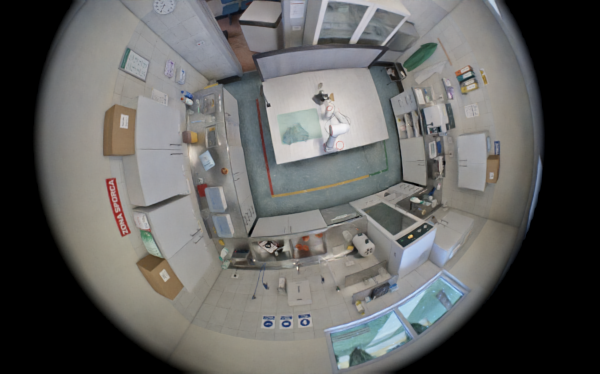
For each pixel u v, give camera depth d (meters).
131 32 0.598
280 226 2.103
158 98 1.231
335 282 1.163
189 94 1.785
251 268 1.665
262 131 2.761
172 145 1.139
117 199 0.524
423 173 1.927
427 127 1.772
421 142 1.959
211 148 1.842
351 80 2.101
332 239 1.743
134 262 0.400
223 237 1.746
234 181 1.933
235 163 2.120
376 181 2.681
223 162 1.829
